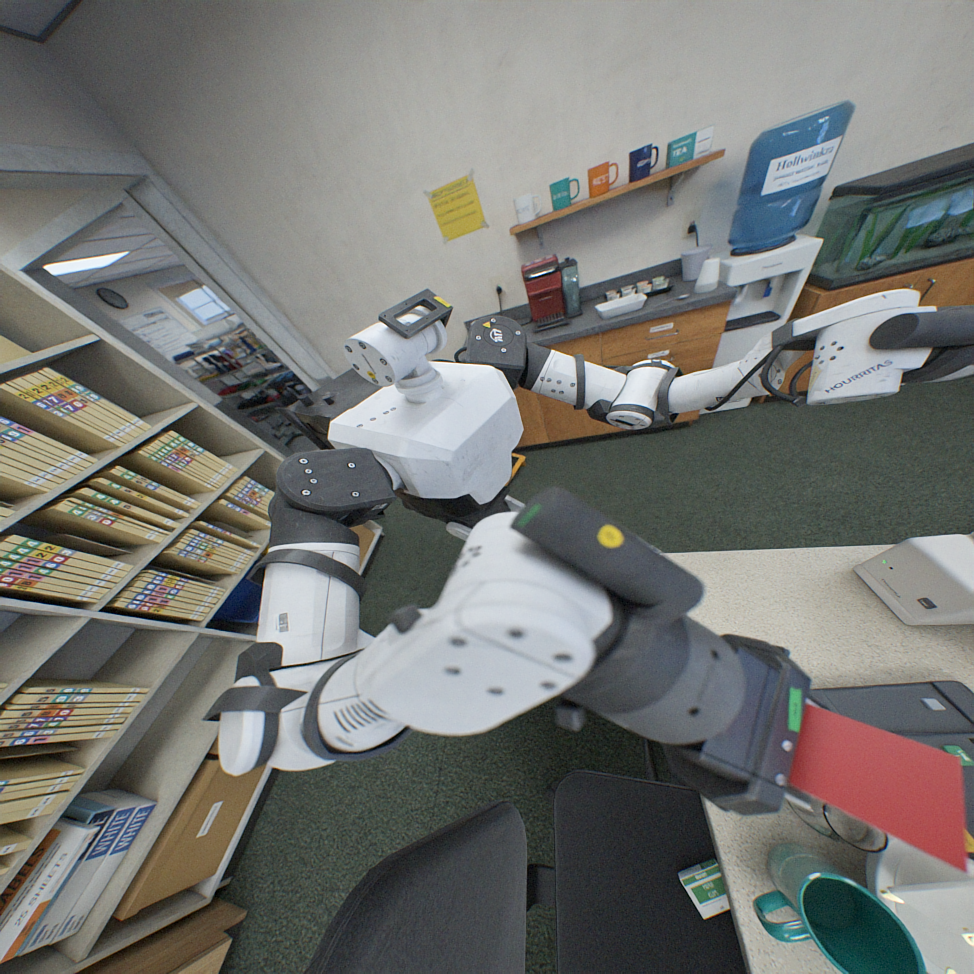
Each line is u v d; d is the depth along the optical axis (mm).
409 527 2057
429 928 330
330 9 1017
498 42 1046
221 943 857
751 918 351
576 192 1349
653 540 1477
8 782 676
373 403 432
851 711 422
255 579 326
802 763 187
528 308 1767
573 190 1344
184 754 996
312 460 333
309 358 2088
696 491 1604
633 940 508
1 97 1011
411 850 364
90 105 1215
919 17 954
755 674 179
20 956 721
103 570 848
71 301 1970
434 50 1069
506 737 1100
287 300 1844
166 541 978
